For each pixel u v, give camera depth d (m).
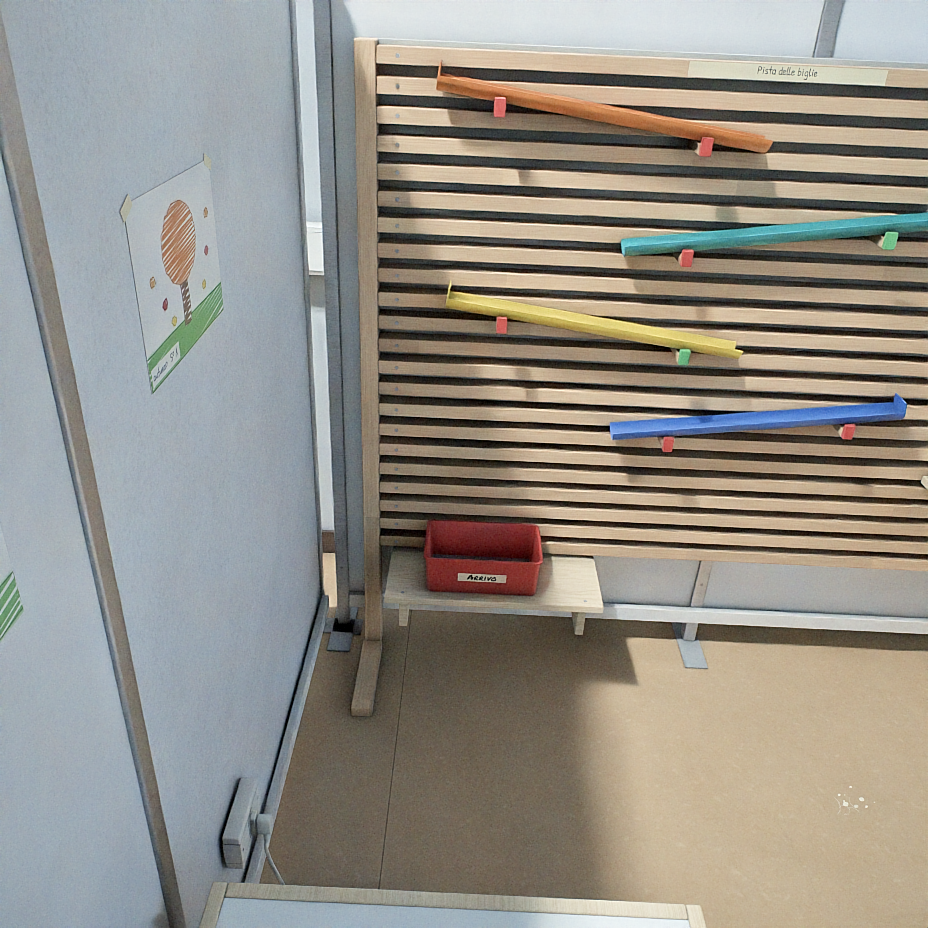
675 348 1.735
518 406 1.855
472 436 1.876
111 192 0.810
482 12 1.537
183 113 0.998
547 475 1.921
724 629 2.312
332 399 1.926
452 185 1.652
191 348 1.068
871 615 2.201
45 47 0.674
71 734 0.779
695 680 2.130
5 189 0.626
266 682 1.594
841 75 1.498
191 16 1.010
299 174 1.666
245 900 1.026
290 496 1.738
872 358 1.778
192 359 1.074
